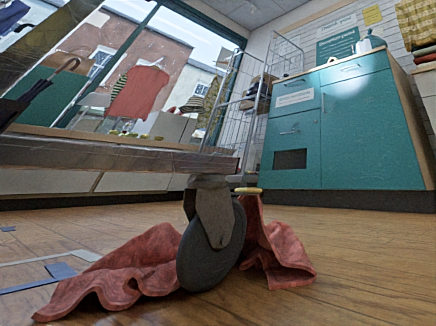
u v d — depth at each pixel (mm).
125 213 942
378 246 428
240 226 307
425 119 1462
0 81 189
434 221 692
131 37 2375
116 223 703
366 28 2285
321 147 1233
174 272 263
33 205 1122
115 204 1362
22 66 202
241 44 3860
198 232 264
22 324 197
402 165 951
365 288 259
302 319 201
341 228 598
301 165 1690
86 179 1278
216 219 282
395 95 1151
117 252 315
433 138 1374
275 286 260
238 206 316
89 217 836
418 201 899
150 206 1228
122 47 2268
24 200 1107
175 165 266
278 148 1412
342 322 197
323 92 1458
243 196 360
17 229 621
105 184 1333
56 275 299
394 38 1997
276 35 3329
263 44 3471
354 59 1463
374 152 1050
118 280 268
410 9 1827
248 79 3130
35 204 1128
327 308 219
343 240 474
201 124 2395
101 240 491
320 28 2765
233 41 3995
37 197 1128
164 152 262
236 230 301
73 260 363
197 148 1845
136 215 879
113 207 1191
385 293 247
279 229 364
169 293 237
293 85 1678
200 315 209
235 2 3394
